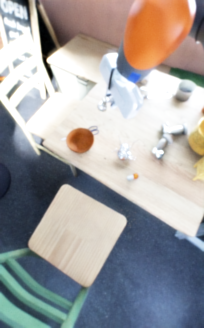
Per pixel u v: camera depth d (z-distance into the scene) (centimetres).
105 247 89.5
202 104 91.0
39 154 163.3
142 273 122.7
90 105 92.3
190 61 135.9
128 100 53.0
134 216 139.2
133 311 113.8
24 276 70.0
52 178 154.3
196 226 65.8
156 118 87.7
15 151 166.8
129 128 85.5
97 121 87.7
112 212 96.8
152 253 127.8
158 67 146.6
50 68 216.4
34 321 50.7
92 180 152.8
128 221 137.6
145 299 116.4
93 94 95.6
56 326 111.4
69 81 163.1
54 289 119.7
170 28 34.3
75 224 94.5
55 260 87.5
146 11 33.9
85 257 87.8
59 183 152.2
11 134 175.3
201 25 41.0
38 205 144.4
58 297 68.9
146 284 119.9
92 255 88.1
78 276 84.4
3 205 145.0
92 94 95.6
